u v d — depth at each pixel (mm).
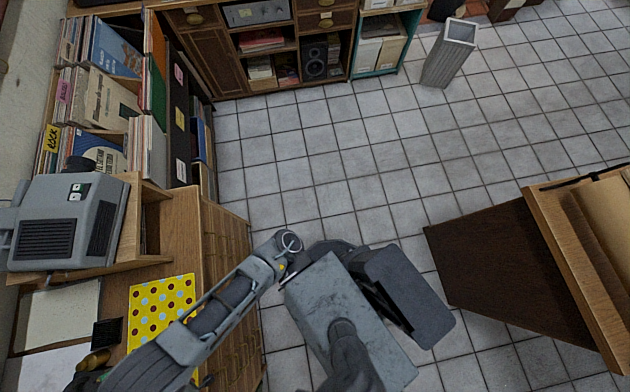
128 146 954
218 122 1990
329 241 1439
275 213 1753
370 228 1723
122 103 1201
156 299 811
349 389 229
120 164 1142
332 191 1808
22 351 762
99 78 1113
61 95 1006
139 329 783
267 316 1541
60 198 588
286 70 2079
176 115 1295
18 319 772
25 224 570
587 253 746
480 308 1246
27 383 716
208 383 649
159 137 1082
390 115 2022
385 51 1910
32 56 1019
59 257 553
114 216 657
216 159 1885
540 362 1471
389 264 462
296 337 1505
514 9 2258
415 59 2213
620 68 2195
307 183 1827
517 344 1501
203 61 1634
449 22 1785
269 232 1709
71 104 1015
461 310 1559
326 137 1952
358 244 1687
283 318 1538
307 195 1797
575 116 2030
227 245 1105
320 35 1730
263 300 1571
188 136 1394
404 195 1802
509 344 1501
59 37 1134
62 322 770
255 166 1868
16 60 954
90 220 587
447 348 1492
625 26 2360
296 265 568
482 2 2453
